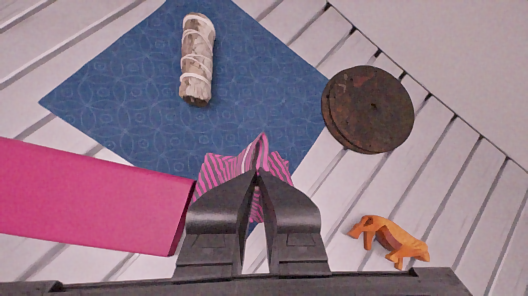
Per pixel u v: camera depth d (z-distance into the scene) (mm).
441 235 289
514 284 296
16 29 233
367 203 277
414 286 66
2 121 213
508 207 321
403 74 452
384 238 250
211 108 257
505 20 236
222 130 256
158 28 265
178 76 257
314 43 311
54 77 231
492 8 236
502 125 314
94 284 61
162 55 259
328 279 65
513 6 225
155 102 245
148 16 265
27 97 222
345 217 270
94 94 235
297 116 281
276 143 267
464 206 306
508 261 302
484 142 338
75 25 246
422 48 301
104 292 57
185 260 64
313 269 66
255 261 245
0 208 179
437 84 323
